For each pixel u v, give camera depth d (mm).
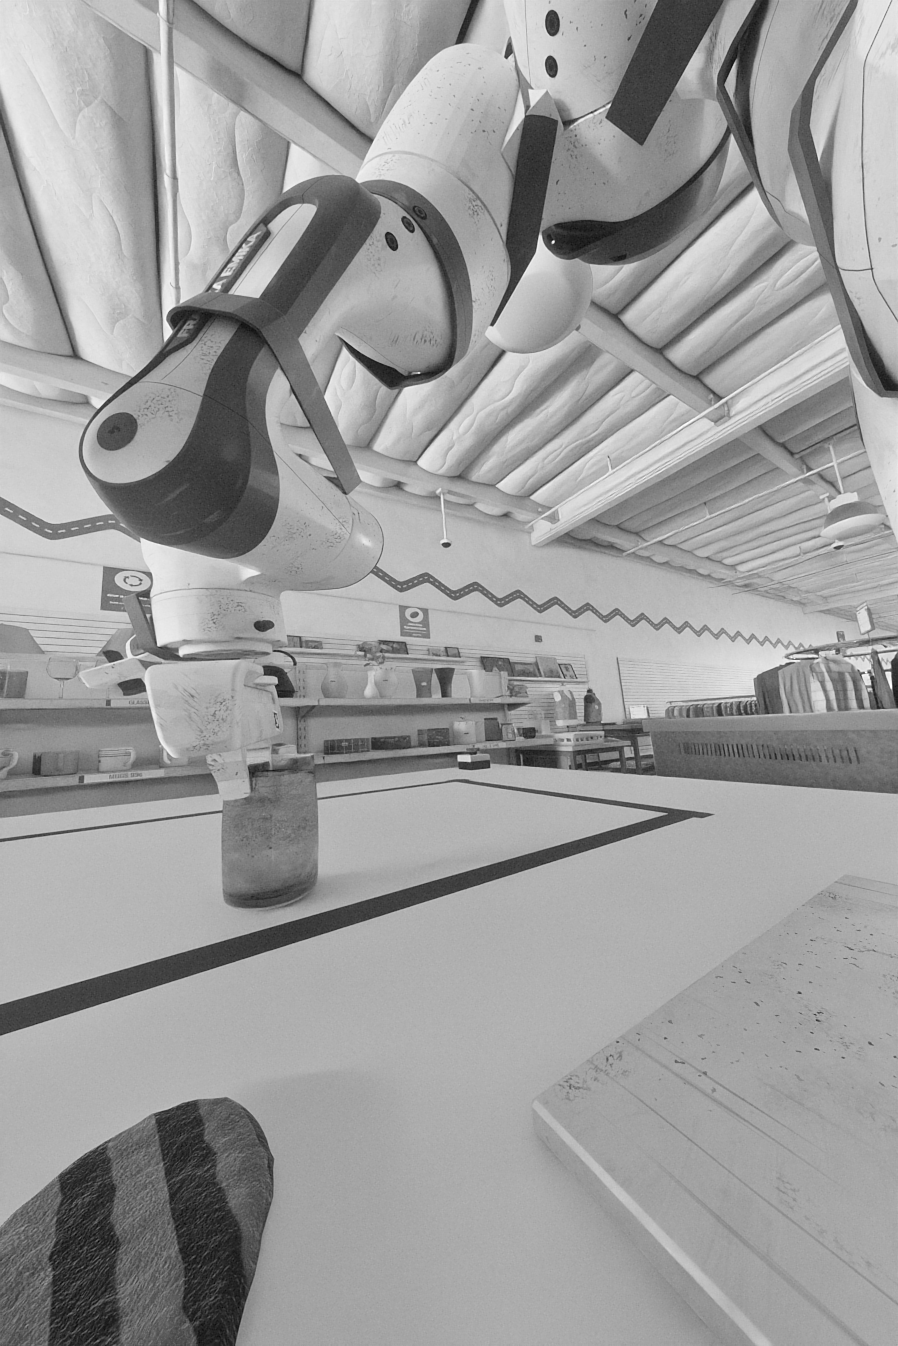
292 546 251
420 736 2109
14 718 1432
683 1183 100
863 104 93
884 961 183
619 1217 98
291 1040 165
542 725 2649
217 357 192
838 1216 92
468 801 679
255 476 200
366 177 234
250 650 322
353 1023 173
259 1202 105
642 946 221
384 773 2116
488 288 271
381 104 2046
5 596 3308
